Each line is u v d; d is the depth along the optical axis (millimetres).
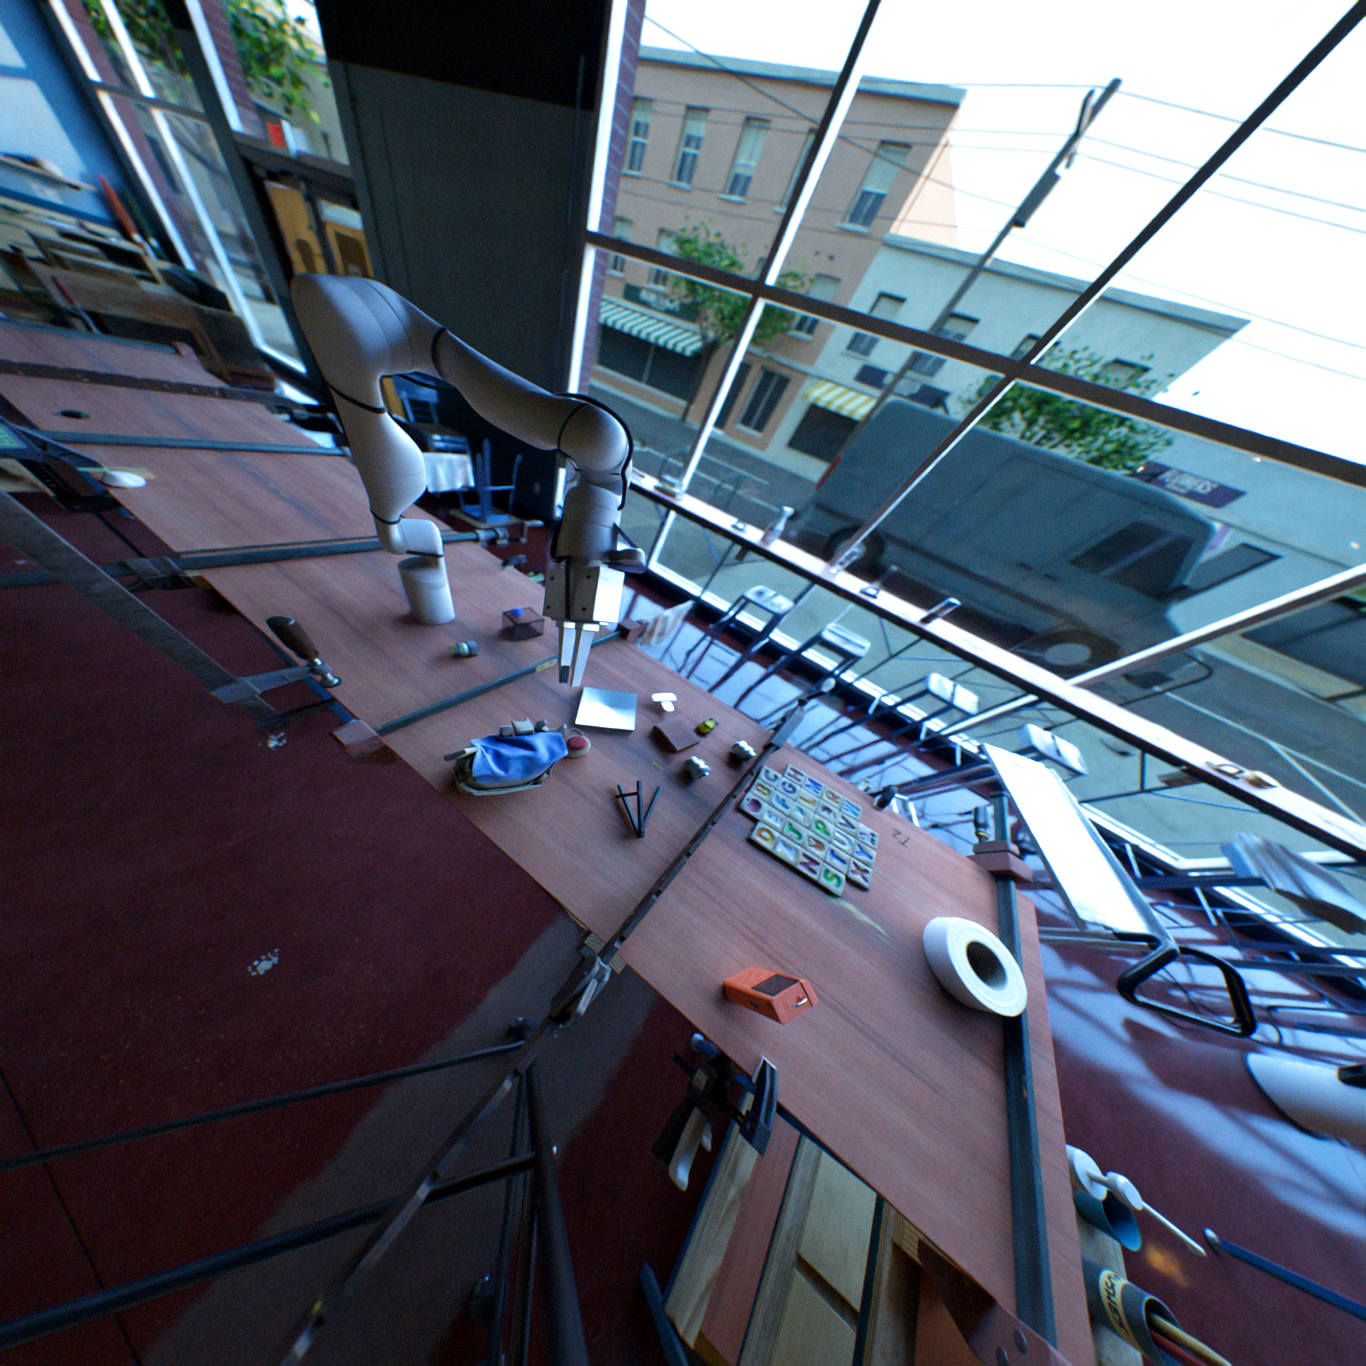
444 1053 1008
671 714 935
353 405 447
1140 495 3693
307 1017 985
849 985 593
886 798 898
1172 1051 1602
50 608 1609
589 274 2237
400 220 2658
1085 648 4621
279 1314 710
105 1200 741
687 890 629
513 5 1703
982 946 670
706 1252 791
